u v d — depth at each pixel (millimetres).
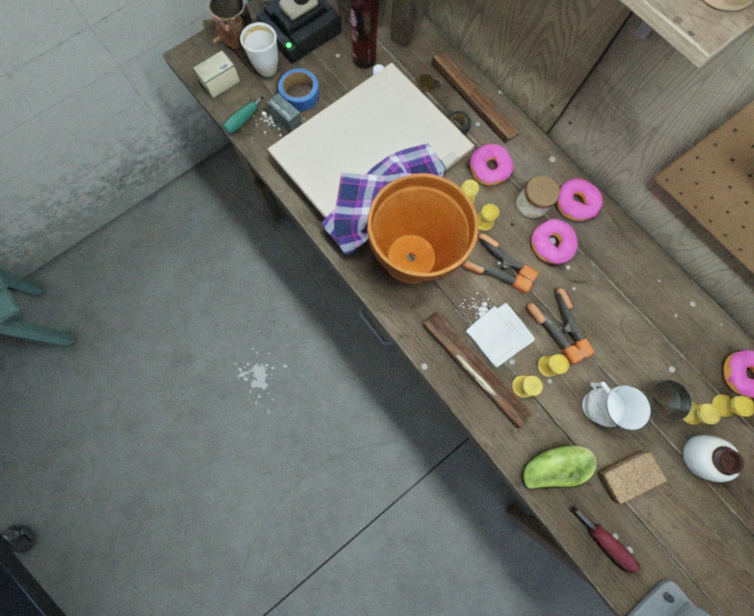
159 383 1736
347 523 1614
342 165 922
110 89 1425
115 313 1805
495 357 881
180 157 1881
